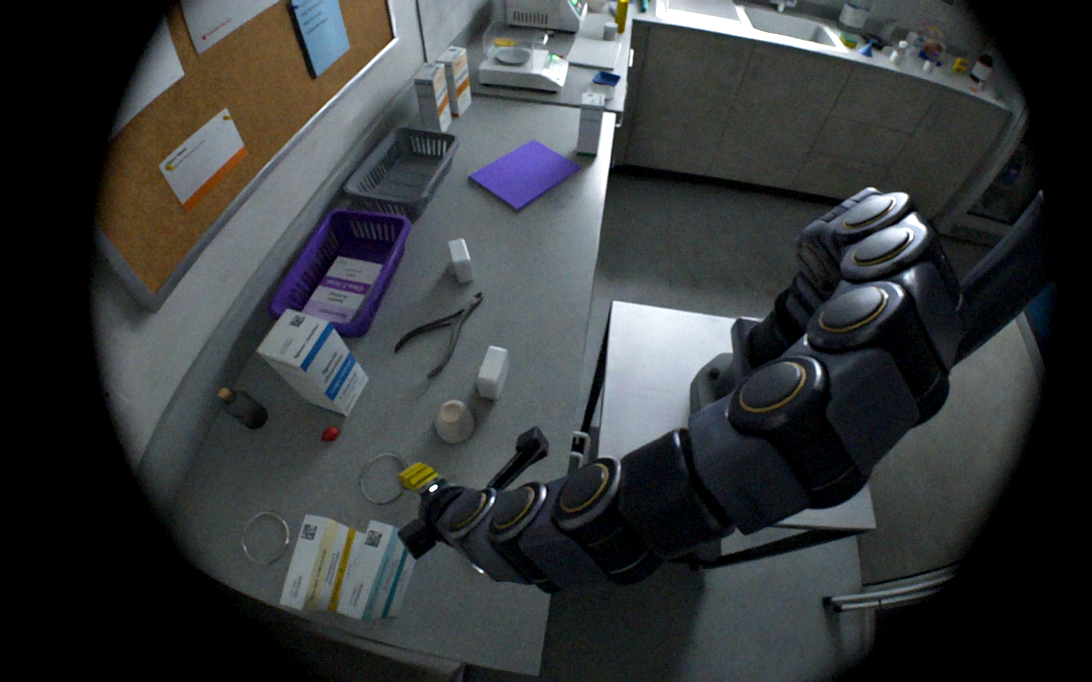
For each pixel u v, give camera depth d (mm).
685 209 2422
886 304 179
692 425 207
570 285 843
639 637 1167
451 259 810
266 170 672
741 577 1286
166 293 508
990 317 283
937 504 1048
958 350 316
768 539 1364
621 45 1619
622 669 1108
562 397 694
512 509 239
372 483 585
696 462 184
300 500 558
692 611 1218
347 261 802
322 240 799
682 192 2519
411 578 514
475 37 1582
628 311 830
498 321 778
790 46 1815
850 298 197
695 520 181
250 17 566
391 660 785
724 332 815
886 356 169
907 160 2156
